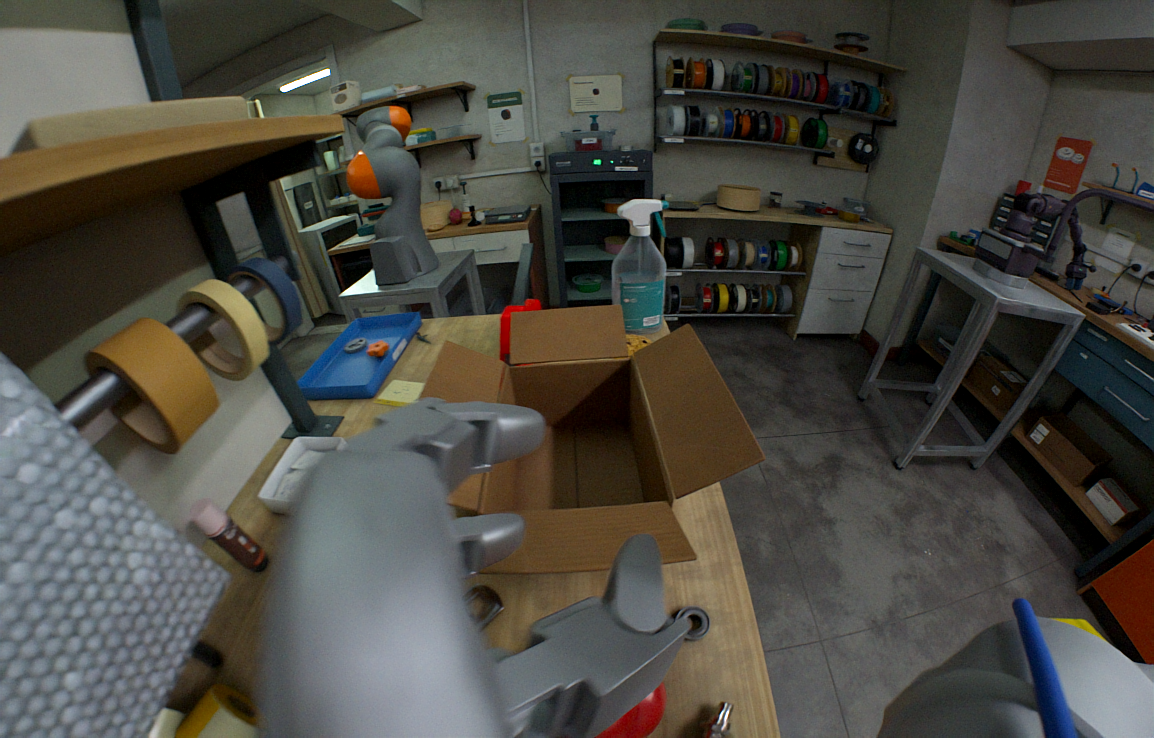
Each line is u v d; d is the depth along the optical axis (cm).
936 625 76.9
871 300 203.5
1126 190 63.9
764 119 164.6
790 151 186.1
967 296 166.6
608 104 180.1
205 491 30.8
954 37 93.0
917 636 76.4
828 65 150.9
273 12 116.9
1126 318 65.0
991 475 116.4
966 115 108.1
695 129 169.1
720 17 144.7
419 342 69.6
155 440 19.1
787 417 168.1
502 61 166.9
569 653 6.8
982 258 96.9
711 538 33.4
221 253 32.1
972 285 90.9
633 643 7.3
